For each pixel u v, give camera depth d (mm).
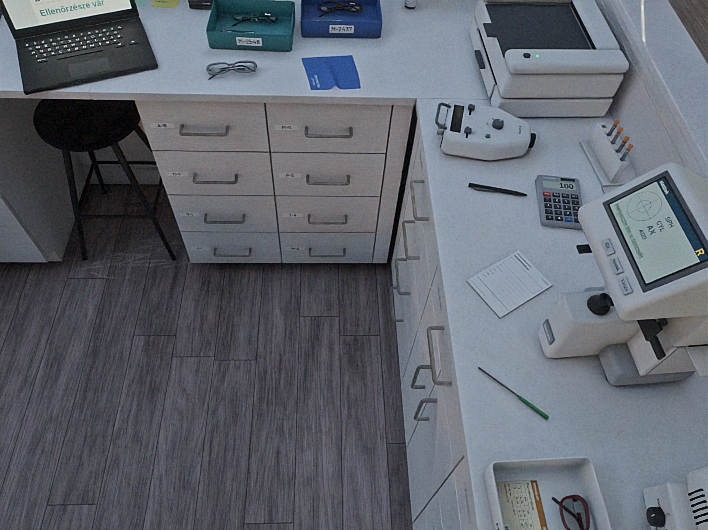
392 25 1666
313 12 1681
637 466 957
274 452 1822
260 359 2005
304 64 1540
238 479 1769
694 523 826
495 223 1249
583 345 1018
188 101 1488
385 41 1619
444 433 1203
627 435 987
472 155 1342
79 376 1938
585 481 922
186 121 1545
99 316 2074
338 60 1557
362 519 1720
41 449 1794
